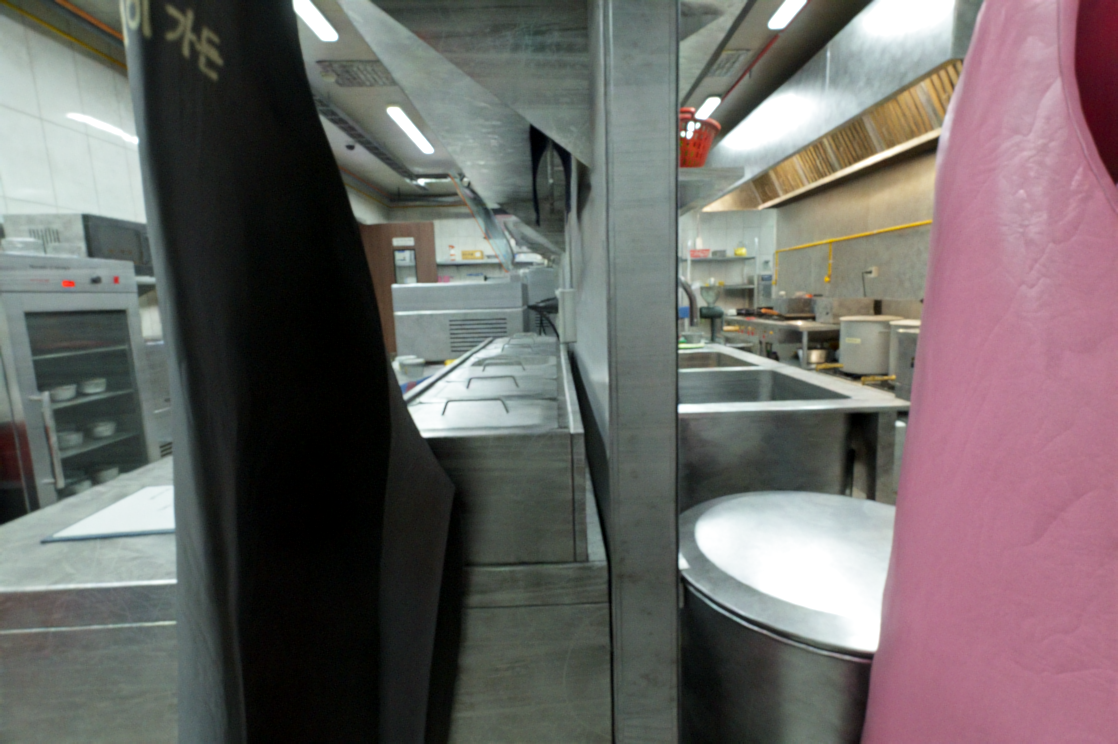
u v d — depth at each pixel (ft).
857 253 15.047
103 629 1.665
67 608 1.654
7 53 8.203
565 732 1.738
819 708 2.081
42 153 8.660
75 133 9.260
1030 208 1.269
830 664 2.041
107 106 9.940
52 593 1.646
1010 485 1.265
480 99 2.781
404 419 1.340
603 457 1.881
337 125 14.468
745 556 2.581
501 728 1.733
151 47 0.979
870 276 14.262
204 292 1.136
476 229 26.521
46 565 1.785
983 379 1.320
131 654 1.678
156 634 1.670
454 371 3.210
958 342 1.389
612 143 1.481
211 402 1.095
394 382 1.359
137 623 1.670
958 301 1.395
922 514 1.481
